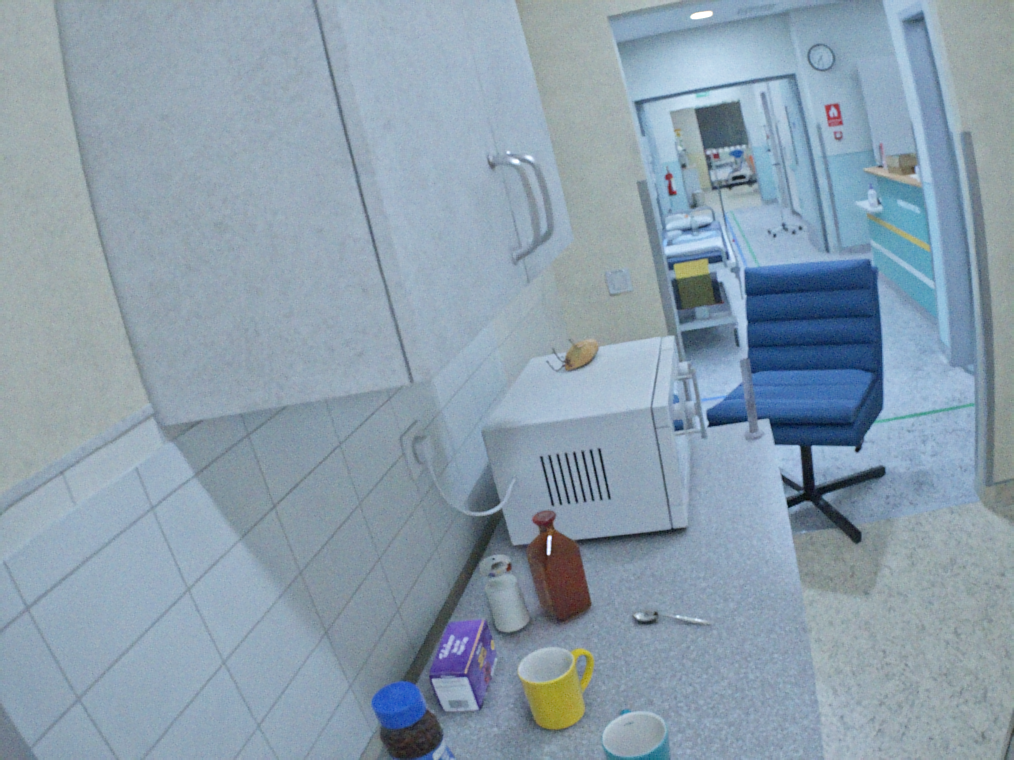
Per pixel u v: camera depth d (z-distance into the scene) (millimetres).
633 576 1285
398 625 1159
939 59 2158
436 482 1338
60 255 621
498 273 873
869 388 2725
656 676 1008
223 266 650
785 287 3053
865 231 7351
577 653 981
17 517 530
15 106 561
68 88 630
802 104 7391
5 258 551
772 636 1016
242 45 575
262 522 875
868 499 2911
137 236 664
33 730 477
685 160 14899
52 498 575
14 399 549
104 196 659
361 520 1111
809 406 2568
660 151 13402
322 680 924
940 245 3779
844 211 7345
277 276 639
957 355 3911
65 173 631
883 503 2842
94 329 660
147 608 656
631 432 1339
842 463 3283
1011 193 2156
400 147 644
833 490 3015
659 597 1201
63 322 619
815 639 2197
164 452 728
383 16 642
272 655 836
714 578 1209
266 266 639
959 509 2597
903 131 6746
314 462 1014
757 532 1309
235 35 574
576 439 1369
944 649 1915
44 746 482
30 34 574
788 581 1136
